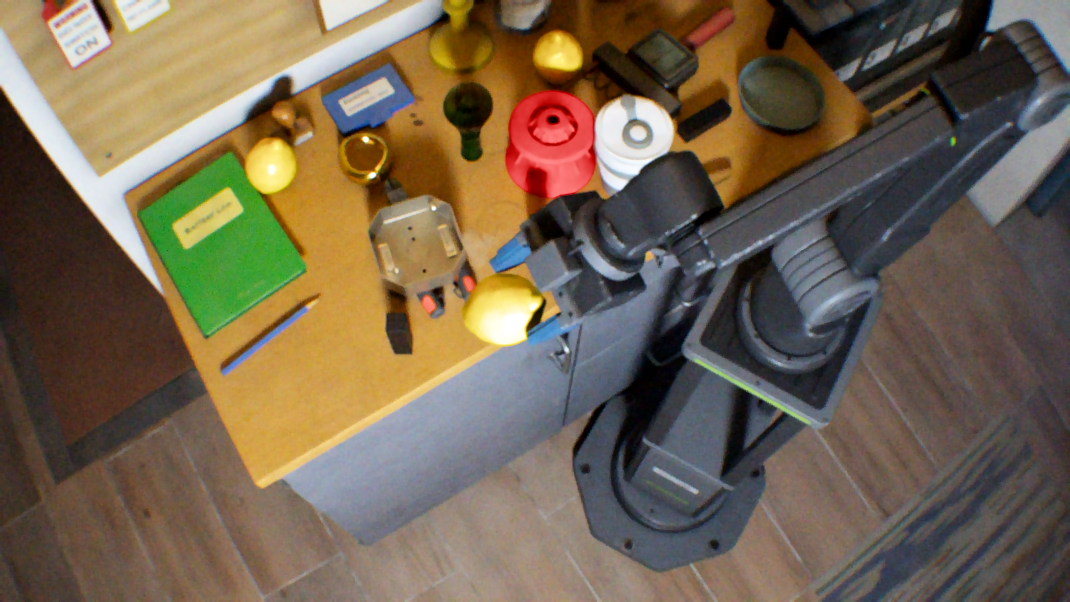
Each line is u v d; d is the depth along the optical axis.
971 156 0.667
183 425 1.890
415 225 1.080
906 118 0.603
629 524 1.776
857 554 1.789
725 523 1.776
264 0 0.985
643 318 1.441
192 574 1.769
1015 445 1.870
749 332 0.979
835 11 1.334
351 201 1.121
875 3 1.351
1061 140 1.676
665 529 1.749
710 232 0.648
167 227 1.093
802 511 1.829
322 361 1.044
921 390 1.926
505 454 1.709
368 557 1.794
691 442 1.417
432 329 1.059
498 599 1.765
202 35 0.971
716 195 0.669
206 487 1.840
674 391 1.168
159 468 1.853
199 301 1.056
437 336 1.056
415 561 1.792
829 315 0.858
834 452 1.876
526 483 1.854
